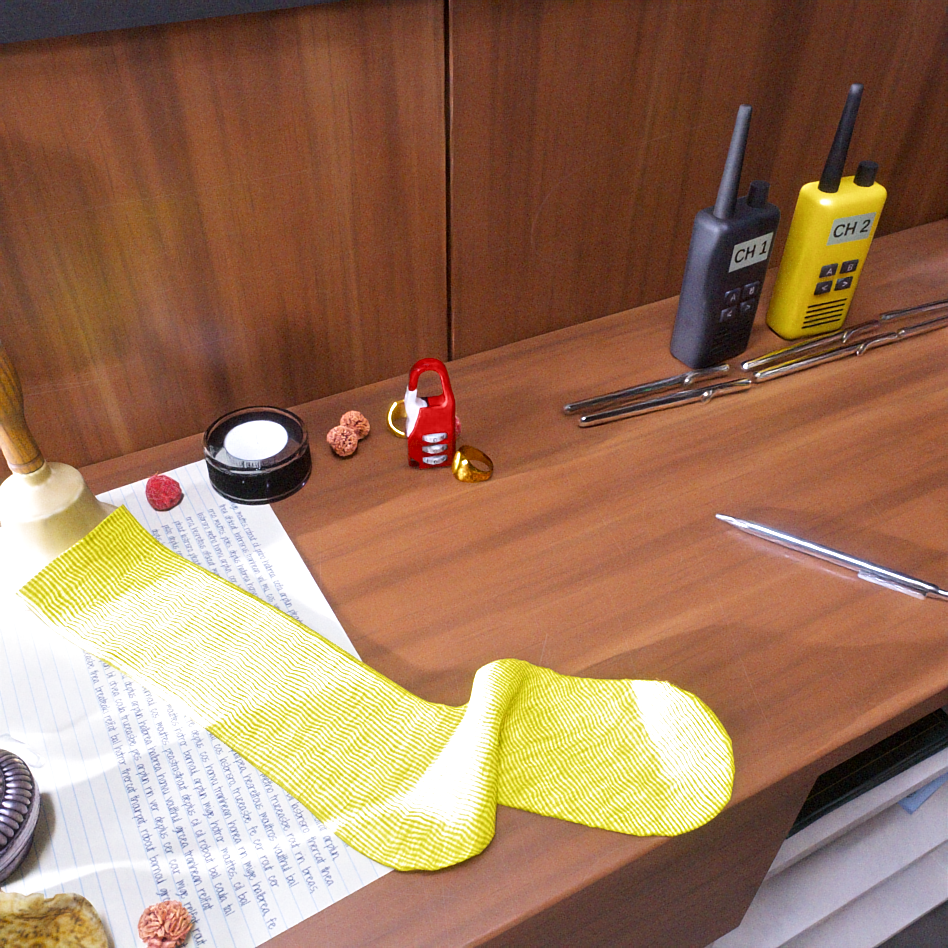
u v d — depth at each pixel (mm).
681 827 392
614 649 466
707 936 561
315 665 452
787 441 594
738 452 585
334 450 573
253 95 481
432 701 442
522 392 630
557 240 641
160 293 524
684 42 589
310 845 386
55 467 478
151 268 513
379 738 422
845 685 451
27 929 331
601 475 567
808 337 687
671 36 581
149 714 433
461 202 583
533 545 521
